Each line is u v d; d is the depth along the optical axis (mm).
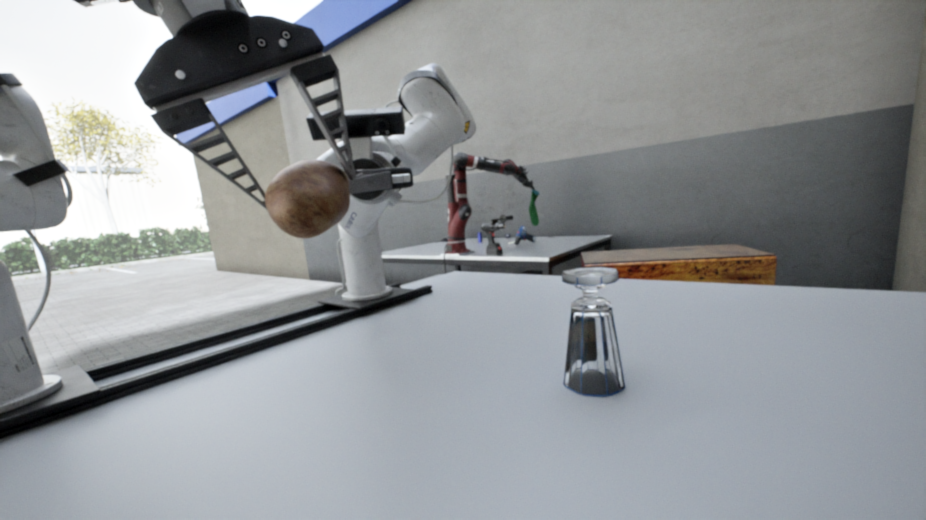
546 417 390
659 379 449
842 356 467
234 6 267
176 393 526
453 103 708
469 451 346
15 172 476
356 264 890
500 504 282
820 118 2496
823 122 2491
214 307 5333
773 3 2526
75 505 319
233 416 448
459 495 294
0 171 465
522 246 3076
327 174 305
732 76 2730
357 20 4799
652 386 434
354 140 497
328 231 6374
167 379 567
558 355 543
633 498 277
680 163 3036
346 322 811
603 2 3149
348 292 925
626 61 3130
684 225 3104
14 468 380
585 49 3308
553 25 3435
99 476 356
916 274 2092
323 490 312
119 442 412
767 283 1942
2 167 469
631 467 308
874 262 2473
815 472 286
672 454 319
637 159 3224
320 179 294
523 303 842
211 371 596
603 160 3398
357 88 5227
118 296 7098
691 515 258
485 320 740
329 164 325
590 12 3225
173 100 269
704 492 276
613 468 309
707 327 602
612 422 371
